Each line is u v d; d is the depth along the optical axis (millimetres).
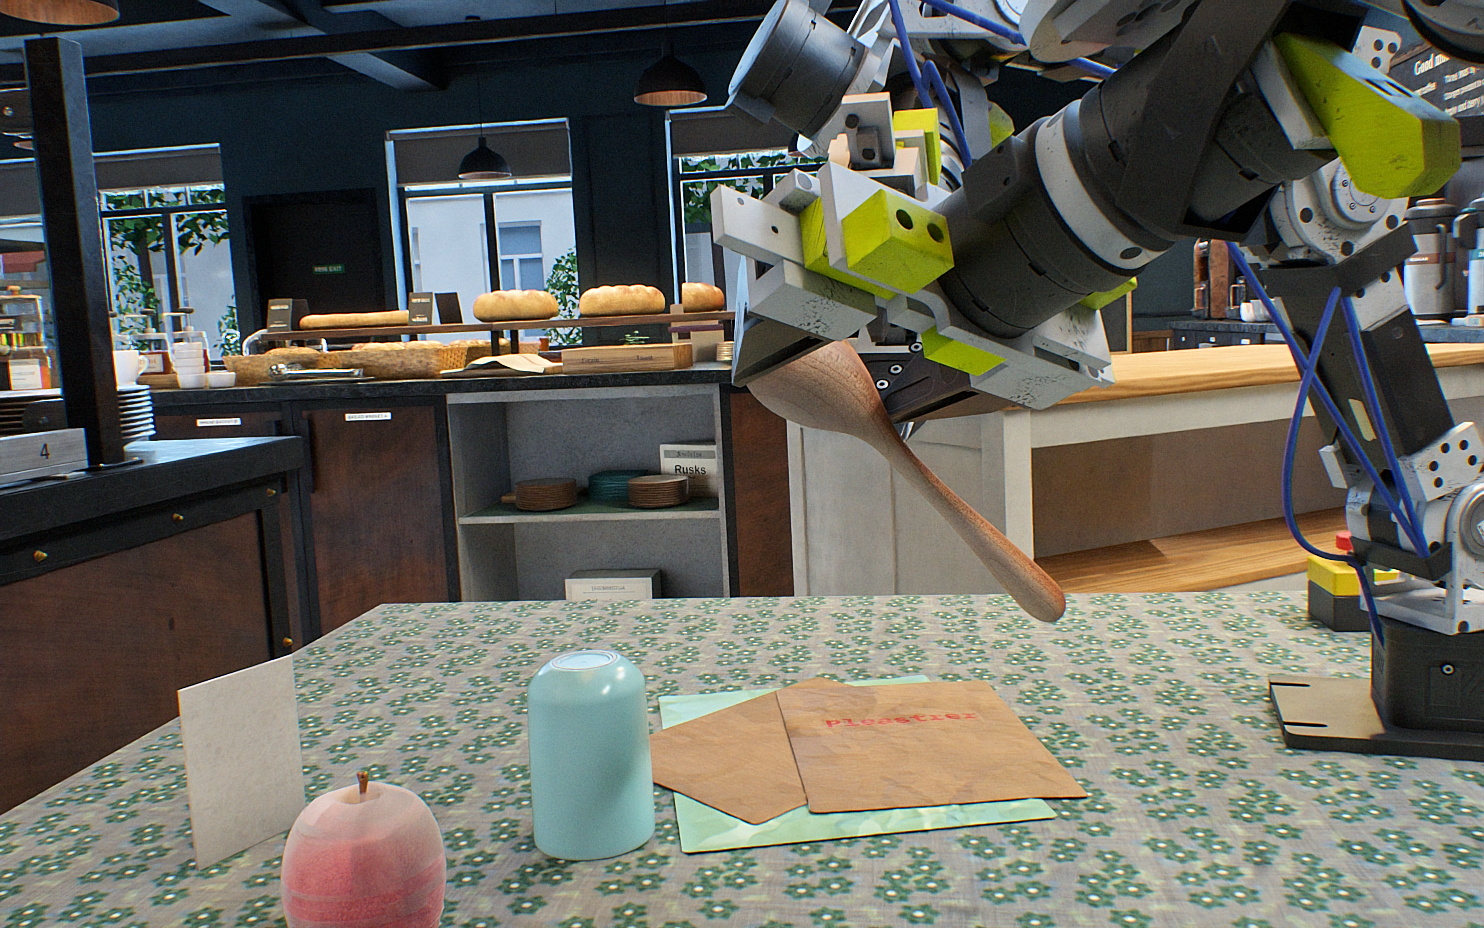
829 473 2032
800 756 767
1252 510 2255
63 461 1058
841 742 792
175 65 6782
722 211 382
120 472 1088
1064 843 636
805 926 562
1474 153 3874
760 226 390
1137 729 801
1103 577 1852
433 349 3209
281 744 700
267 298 8974
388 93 8534
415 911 503
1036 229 373
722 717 856
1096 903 571
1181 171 333
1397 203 693
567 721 635
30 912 616
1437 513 721
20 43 7777
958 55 659
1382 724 760
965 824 661
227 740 668
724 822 680
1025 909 569
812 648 1032
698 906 587
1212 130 323
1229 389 1798
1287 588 1893
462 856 657
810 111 612
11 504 954
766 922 568
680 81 5299
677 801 712
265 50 6692
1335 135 318
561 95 8347
